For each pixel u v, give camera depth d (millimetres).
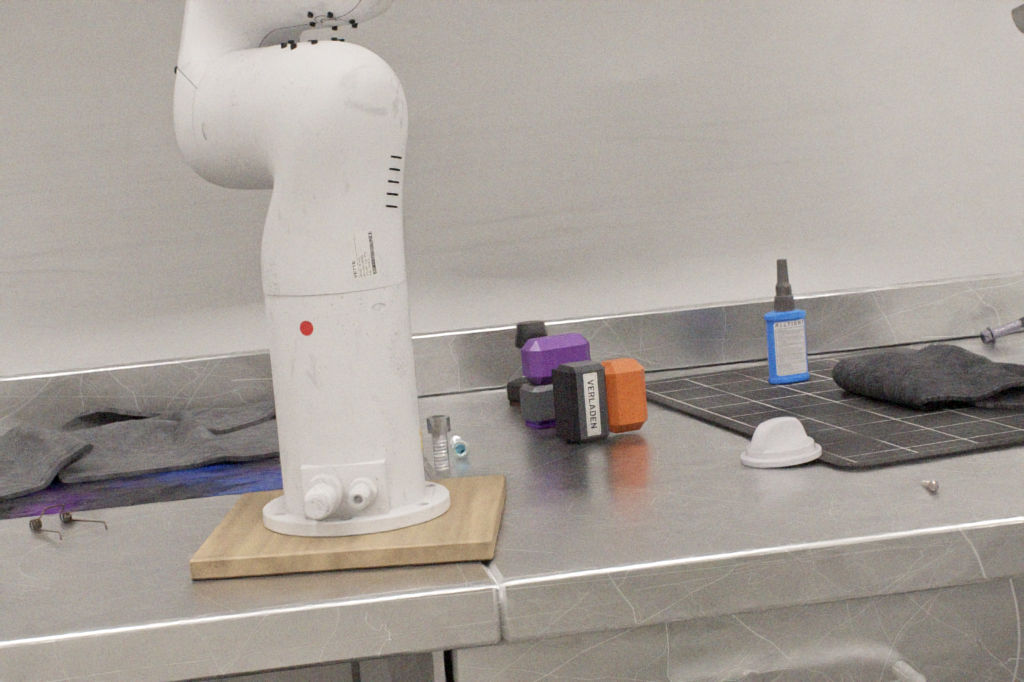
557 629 1184
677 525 1273
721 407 1658
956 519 1229
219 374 1817
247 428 1736
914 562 1215
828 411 1601
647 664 1217
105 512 1457
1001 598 1249
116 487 1545
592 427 1565
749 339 1894
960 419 1524
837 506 1288
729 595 1199
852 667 1239
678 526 1270
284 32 1334
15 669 1135
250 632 1154
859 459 1411
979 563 1222
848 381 1654
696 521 1279
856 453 1432
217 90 1286
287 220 1248
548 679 1208
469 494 1351
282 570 1228
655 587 1191
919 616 1242
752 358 1897
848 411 1594
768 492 1344
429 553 1222
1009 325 1884
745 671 1228
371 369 1263
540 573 1182
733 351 1893
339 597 1166
